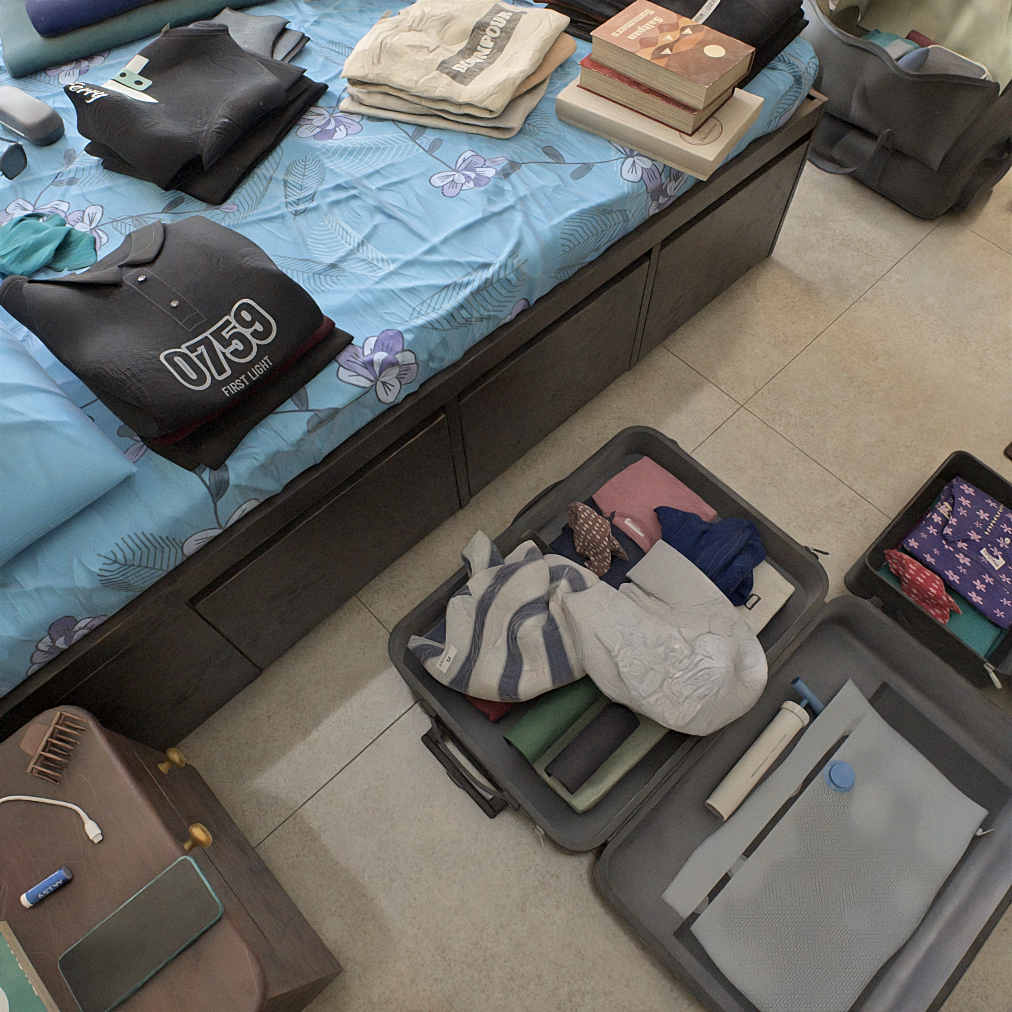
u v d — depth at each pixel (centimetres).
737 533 128.8
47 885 73.9
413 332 102.7
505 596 116.4
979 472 139.4
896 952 109.1
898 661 126.6
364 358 100.3
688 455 138.1
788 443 152.5
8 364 88.4
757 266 175.5
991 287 172.4
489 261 107.9
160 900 73.9
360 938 112.0
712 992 107.0
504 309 111.8
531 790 119.1
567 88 120.6
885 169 177.8
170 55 121.1
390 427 108.4
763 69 129.8
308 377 97.3
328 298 105.0
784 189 155.8
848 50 163.3
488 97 116.2
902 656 124.9
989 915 102.5
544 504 133.6
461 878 115.9
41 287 91.5
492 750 122.1
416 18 126.9
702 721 107.3
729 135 114.8
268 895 101.0
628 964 110.1
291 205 113.9
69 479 84.6
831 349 163.8
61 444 84.9
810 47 133.7
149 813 78.7
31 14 128.5
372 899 114.5
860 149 179.4
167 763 101.6
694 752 113.5
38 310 89.2
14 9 139.4
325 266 107.8
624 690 108.9
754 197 147.3
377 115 122.9
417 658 129.4
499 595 116.5
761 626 125.0
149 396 83.1
